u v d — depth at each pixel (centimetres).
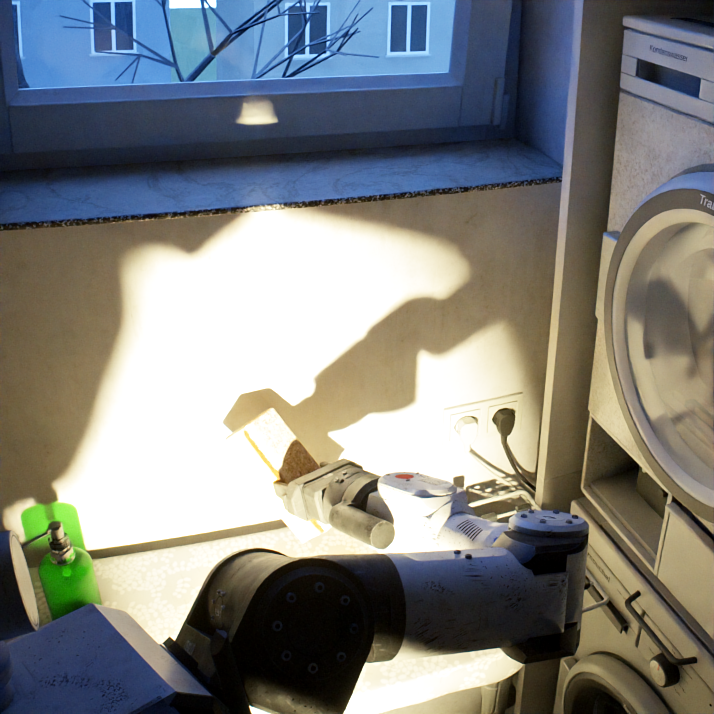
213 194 113.0
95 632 46.7
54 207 102.7
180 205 107.7
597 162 121.6
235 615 49.0
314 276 116.5
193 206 107.8
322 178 123.4
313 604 48.7
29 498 103.6
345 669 47.7
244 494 118.9
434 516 82.8
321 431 122.4
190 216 106.1
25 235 97.3
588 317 127.6
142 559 108.2
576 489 135.7
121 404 107.4
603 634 126.0
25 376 100.4
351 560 57.9
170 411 110.8
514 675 154.4
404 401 127.9
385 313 122.9
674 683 104.4
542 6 142.1
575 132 118.7
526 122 149.6
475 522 81.1
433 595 57.6
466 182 125.7
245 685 44.6
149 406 109.3
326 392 121.4
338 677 47.4
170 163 125.4
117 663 43.7
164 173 120.4
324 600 49.2
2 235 95.9
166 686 41.8
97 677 42.2
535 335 136.3
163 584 104.0
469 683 96.6
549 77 140.9
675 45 103.2
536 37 144.6
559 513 74.6
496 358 133.9
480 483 138.7
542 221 131.7
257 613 46.8
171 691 41.3
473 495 138.7
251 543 115.1
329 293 118.1
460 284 127.6
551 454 131.1
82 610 49.0
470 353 131.3
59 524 91.6
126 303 105.0
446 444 132.5
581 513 127.9
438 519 82.7
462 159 137.6
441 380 130.1
